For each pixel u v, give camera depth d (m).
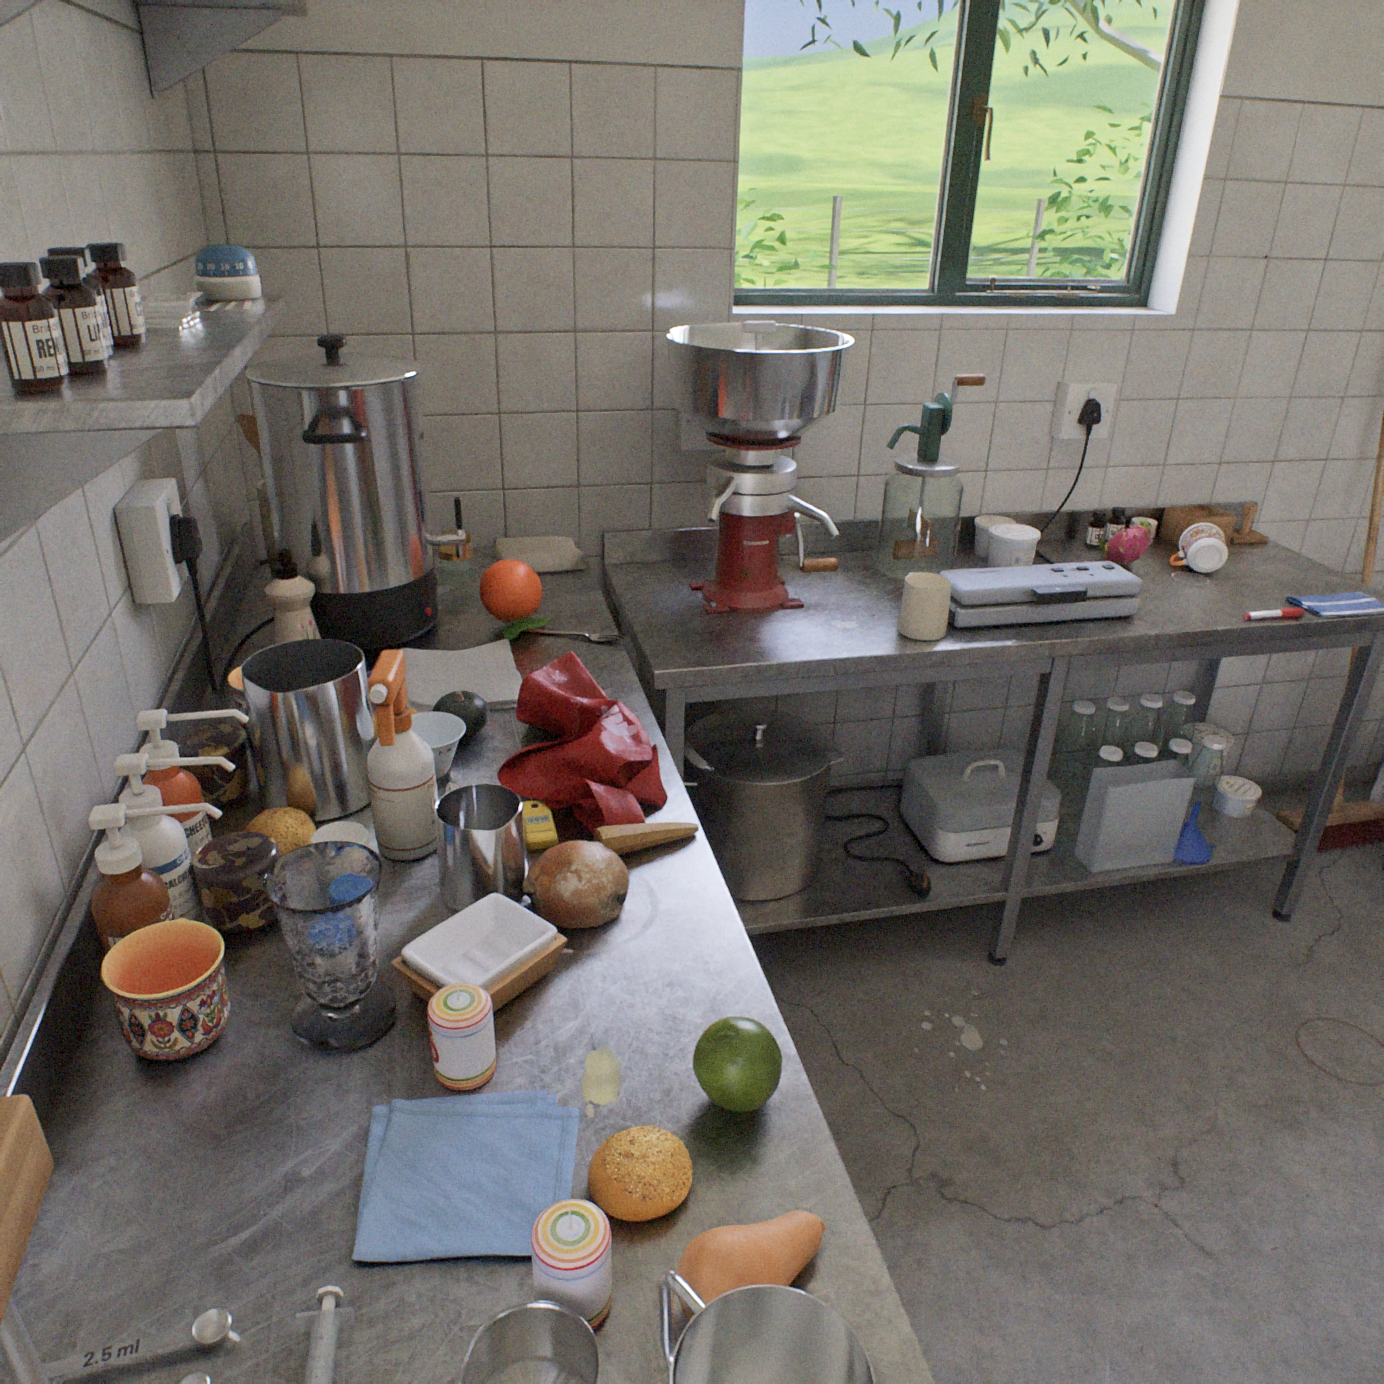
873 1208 1.790
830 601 2.089
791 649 1.882
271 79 1.755
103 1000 0.932
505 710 1.439
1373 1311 1.633
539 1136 0.812
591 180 1.934
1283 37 2.096
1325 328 2.406
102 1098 0.836
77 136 1.156
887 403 2.253
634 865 1.133
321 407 1.416
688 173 1.965
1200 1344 1.585
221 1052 0.883
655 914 1.061
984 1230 1.756
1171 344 2.338
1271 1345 1.584
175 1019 0.843
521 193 1.918
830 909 2.189
